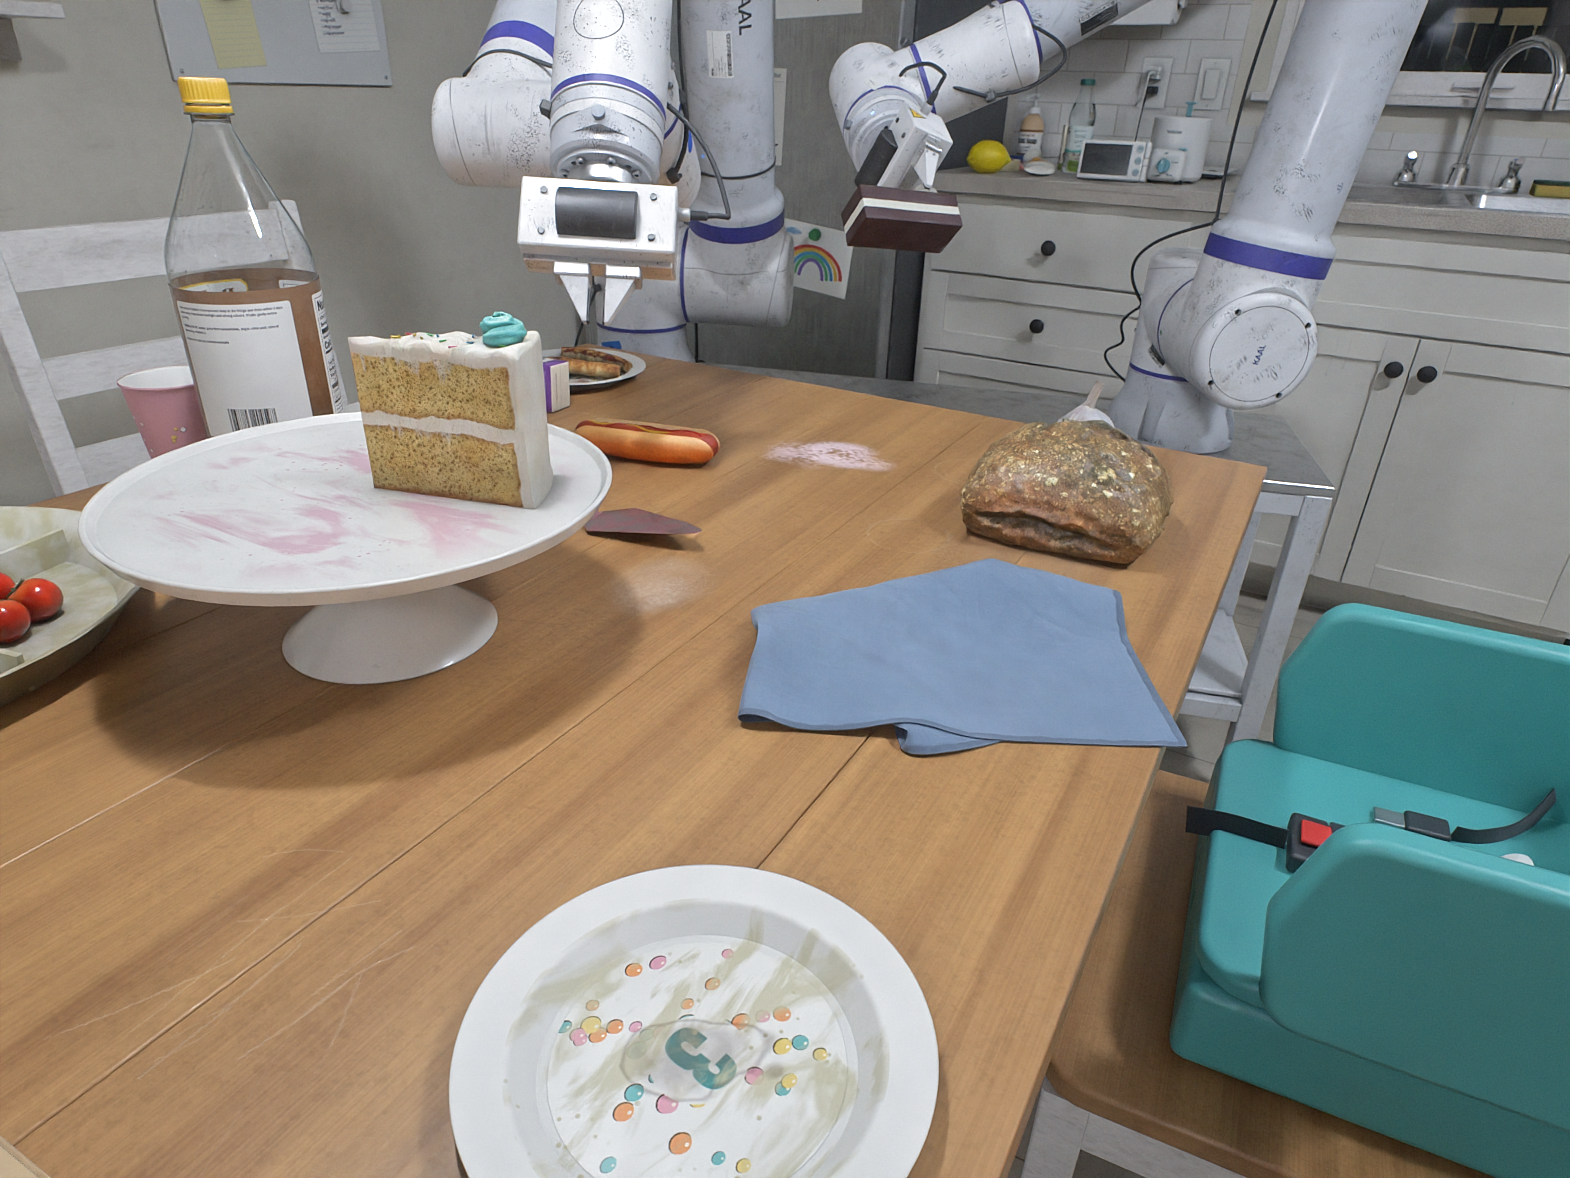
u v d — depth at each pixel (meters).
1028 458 0.786
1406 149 2.325
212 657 0.619
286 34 1.874
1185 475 0.972
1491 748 0.816
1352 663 0.837
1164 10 2.256
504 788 0.513
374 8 2.017
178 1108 0.350
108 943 0.415
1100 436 0.792
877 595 0.679
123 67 1.662
